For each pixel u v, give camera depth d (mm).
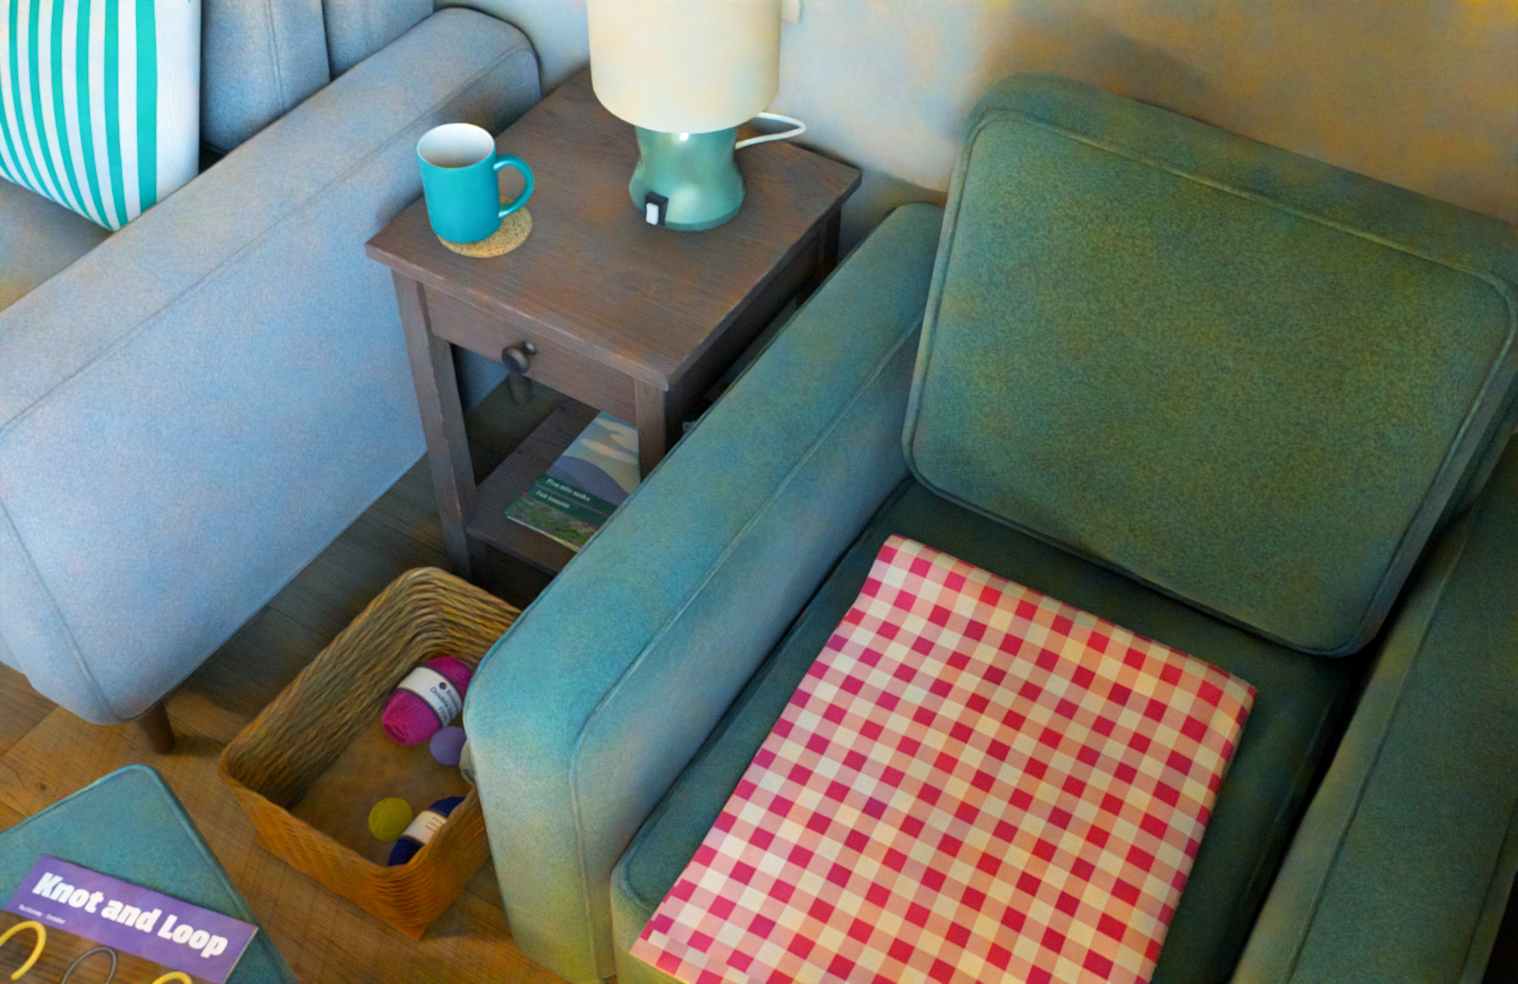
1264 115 1505
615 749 1262
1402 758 1211
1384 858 1148
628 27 1455
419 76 1780
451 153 1620
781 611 1494
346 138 1699
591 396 1634
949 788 1345
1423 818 1171
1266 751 1402
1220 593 1427
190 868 1375
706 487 1373
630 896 1306
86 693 1674
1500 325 1174
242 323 1608
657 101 1503
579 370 1614
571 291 1588
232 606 1790
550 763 1232
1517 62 1352
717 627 1347
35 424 1438
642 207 1659
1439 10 1357
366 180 1698
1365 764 1228
